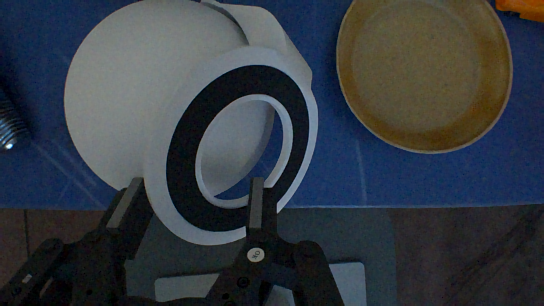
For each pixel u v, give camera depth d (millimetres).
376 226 561
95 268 117
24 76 260
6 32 258
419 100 270
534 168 280
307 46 269
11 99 260
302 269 121
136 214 156
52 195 263
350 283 551
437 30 269
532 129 279
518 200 280
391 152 274
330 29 269
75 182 264
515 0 251
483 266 882
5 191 261
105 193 265
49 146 262
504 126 278
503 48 254
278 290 546
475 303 884
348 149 272
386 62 268
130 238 149
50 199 263
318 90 270
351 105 246
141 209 161
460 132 262
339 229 558
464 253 878
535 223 886
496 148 278
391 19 267
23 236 828
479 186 278
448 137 262
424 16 268
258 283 119
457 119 269
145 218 166
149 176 132
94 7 261
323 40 269
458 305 881
